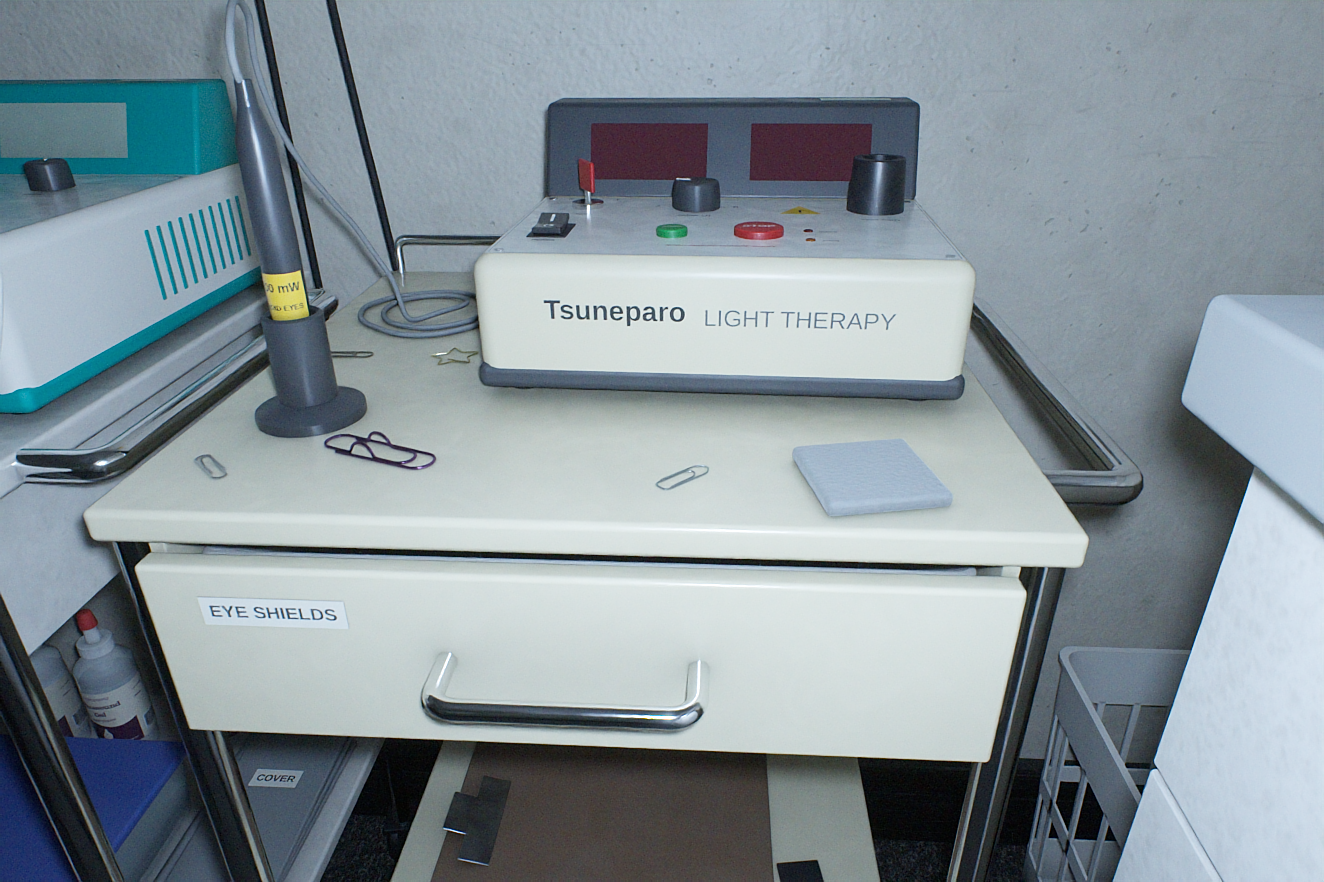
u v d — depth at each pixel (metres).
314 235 0.841
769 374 0.489
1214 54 0.722
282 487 0.417
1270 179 0.763
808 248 0.482
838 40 0.735
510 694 0.416
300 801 0.866
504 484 0.417
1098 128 0.753
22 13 0.766
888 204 0.556
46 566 0.507
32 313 0.479
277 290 0.448
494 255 0.481
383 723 0.430
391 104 0.781
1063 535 0.373
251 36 0.469
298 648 0.412
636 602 0.387
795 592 0.379
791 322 0.474
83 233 0.517
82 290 0.517
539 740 0.429
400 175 0.809
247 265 0.699
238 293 0.711
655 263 0.471
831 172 0.610
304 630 0.406
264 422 0.469
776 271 0.464
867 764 1.082
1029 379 0.544
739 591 0.380
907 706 0.404
